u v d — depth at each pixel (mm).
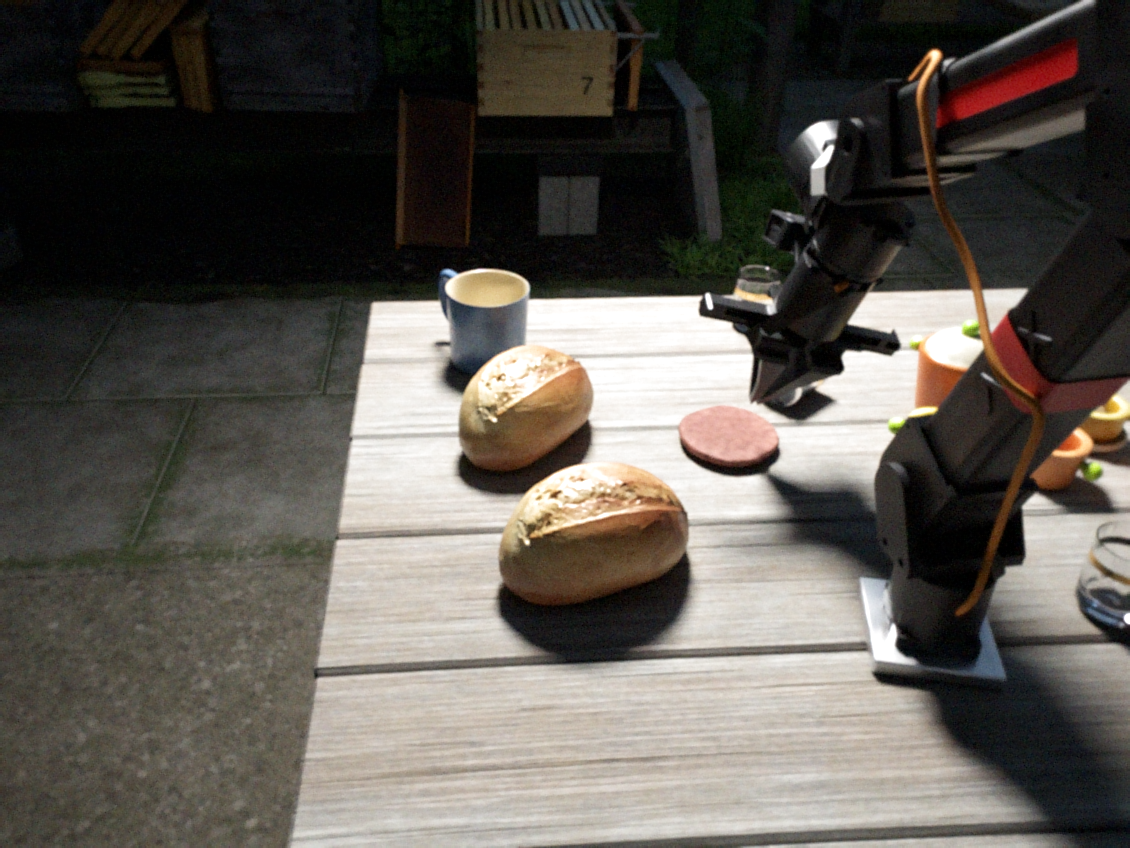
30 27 2758
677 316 1086
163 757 1521
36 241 3138
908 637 651
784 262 3079
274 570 1875
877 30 5986
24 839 1408
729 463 834
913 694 639
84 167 3737
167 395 2395
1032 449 527
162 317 2736
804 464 852
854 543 764
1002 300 1134
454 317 941
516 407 800
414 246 3197
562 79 2944
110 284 2903
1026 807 573
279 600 1807
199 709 1597
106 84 2890
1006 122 513
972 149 557
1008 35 5976
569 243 3246
